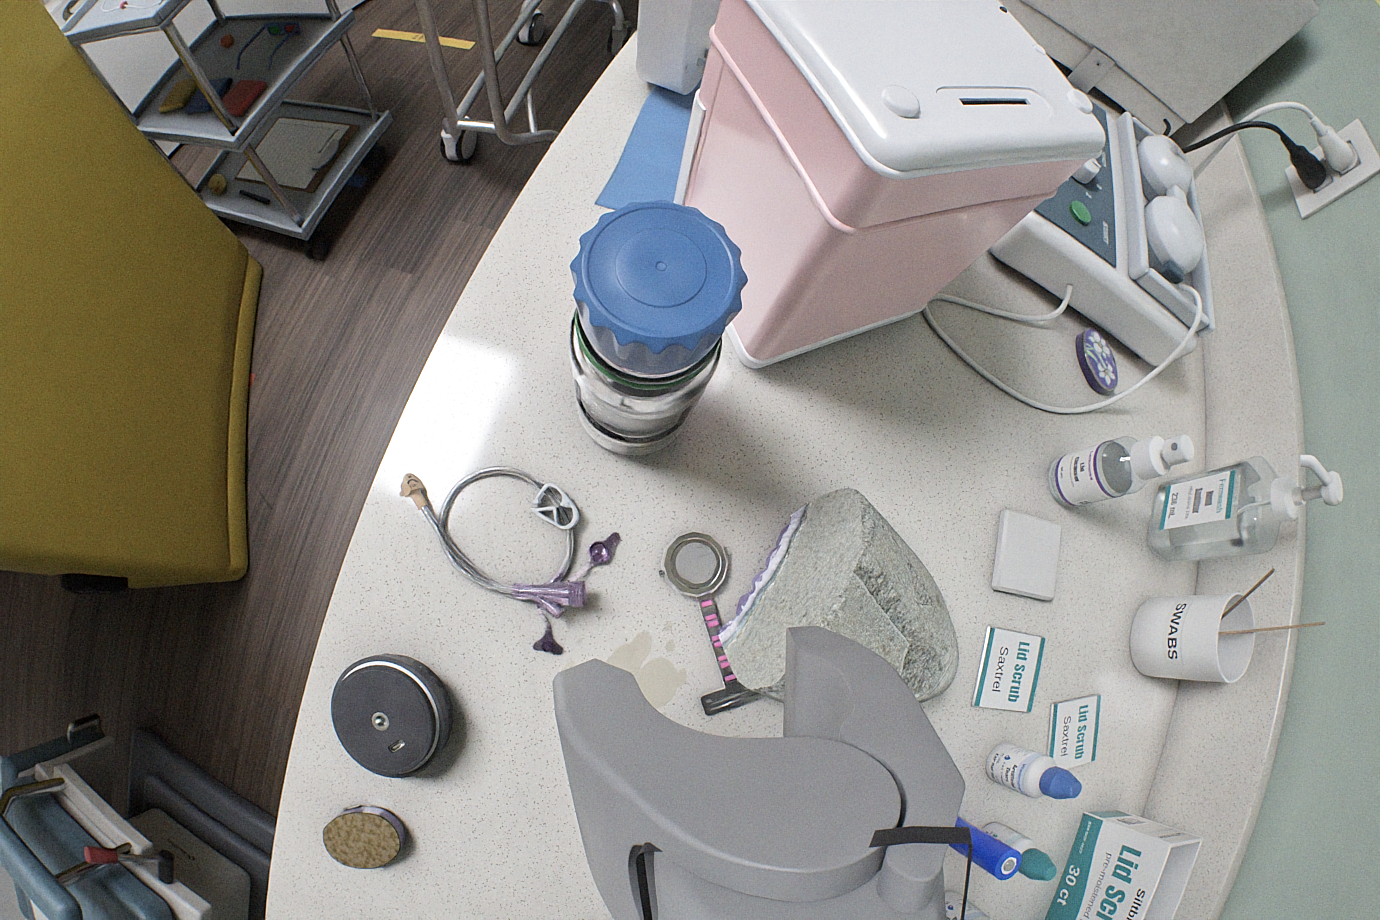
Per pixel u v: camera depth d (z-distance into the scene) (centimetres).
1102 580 33.2
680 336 16.2
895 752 11.8
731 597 29.2
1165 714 32.3
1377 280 20.8
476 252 124.5
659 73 31.9
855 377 32.7
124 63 74.4
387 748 22.4
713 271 16.8
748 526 30.0
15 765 40.9
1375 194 19.7
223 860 75.3
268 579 102.6
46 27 23.5
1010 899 27.9
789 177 19.0
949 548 31.7
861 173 15.4
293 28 78.7
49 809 40.1
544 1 145.2
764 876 8.9
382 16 135.9
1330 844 14.5
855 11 15.0
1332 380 25.8
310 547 105.9
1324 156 24.8
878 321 31.9
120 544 60.8
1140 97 41.9
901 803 10.7
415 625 26.3
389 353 116.7
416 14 137.7
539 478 28.8
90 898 36.0
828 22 14.6
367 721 22.5
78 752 61.6
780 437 31.3
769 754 12.1
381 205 123.0
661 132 34.1
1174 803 28.1
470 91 102.8
